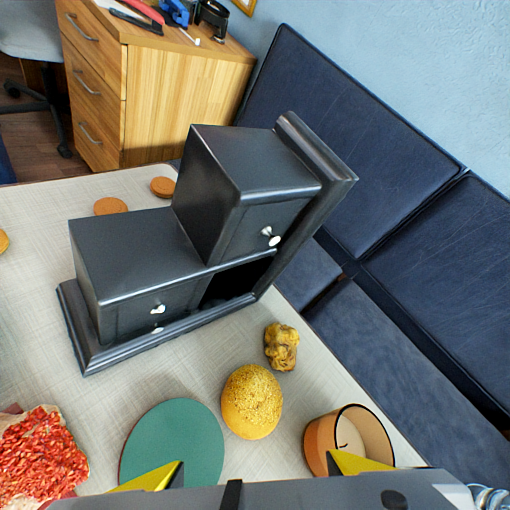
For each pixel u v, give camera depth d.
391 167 0.848
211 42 1.019
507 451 0.837
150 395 0.281
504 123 0.741
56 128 1.334
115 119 0.965
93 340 0.272
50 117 1.482
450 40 0.754
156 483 0.110
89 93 1.024
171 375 0.300
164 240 0.262
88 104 1.064
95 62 0.912
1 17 1.027
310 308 0.954
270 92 1.024
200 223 0.250
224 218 0.217
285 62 0.953
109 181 0.427
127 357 0.285
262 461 0.287
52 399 0.250
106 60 0.863
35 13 1.158
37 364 0.260
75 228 0.232
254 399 0.286
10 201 0.344
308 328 0.415
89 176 0.417
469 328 0.852
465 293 0.824
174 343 0.322
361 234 0.974
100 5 0.793
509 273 0.747
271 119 1.056
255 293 0.382
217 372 0.322
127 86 0.871
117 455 0.245
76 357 0.267
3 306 0.276
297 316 0.420
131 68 0.839
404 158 0.819
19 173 1.206
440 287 0.861
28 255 0.314
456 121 0.800
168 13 0.977
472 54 0.736
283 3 1.004
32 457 0.212
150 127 1.043
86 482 0.229
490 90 0.737
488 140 0.771
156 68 0.889
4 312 0.274
